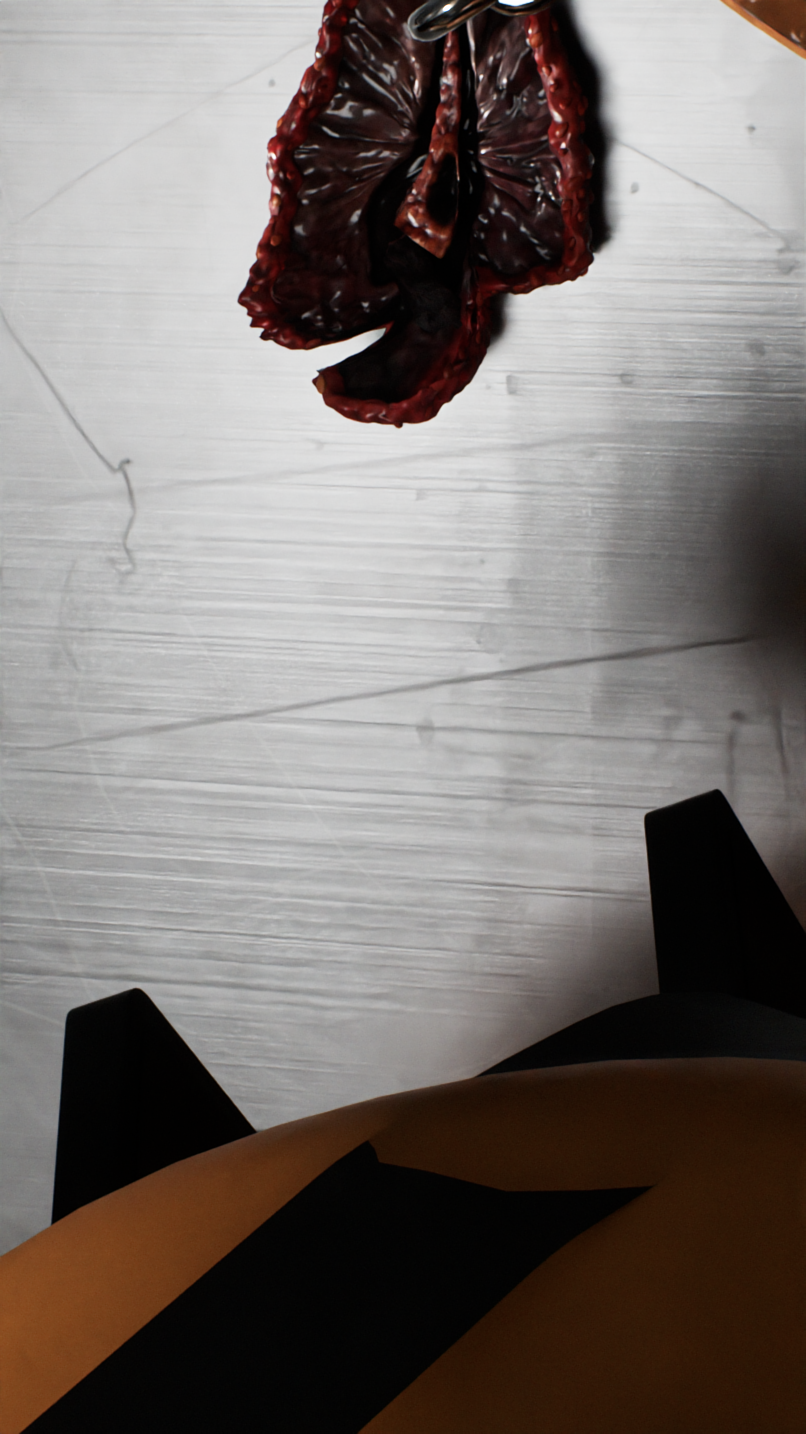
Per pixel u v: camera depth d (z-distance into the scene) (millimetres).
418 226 254
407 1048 282
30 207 265
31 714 279
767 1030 165
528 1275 148
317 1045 284
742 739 266
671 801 269
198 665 275
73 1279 160
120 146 262
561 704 269
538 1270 148
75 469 271
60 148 263
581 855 273
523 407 261
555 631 267
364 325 257
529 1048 163
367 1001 281
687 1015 166
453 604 268
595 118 253
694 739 267
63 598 275
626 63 251
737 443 258
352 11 250
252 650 273
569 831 272
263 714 275
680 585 263
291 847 278
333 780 275
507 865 274
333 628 271
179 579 272
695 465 260
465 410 262
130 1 258
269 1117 287
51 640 277
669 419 259
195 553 271
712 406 258
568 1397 143
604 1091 156
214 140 260
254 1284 150
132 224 263
